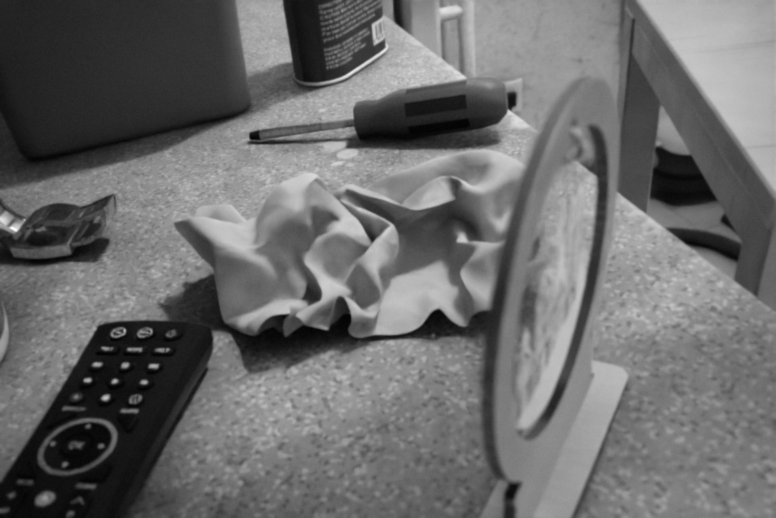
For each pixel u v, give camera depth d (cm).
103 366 35.1
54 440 31.7
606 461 30.3
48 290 45.3
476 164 42.5
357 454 32.3
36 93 56.7
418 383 35.1
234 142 58.1
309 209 40.3
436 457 31.6
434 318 38.7
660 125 205.3
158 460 33.5
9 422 36.7
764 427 30.6
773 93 46.5
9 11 53.0
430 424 33.1
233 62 59.2
